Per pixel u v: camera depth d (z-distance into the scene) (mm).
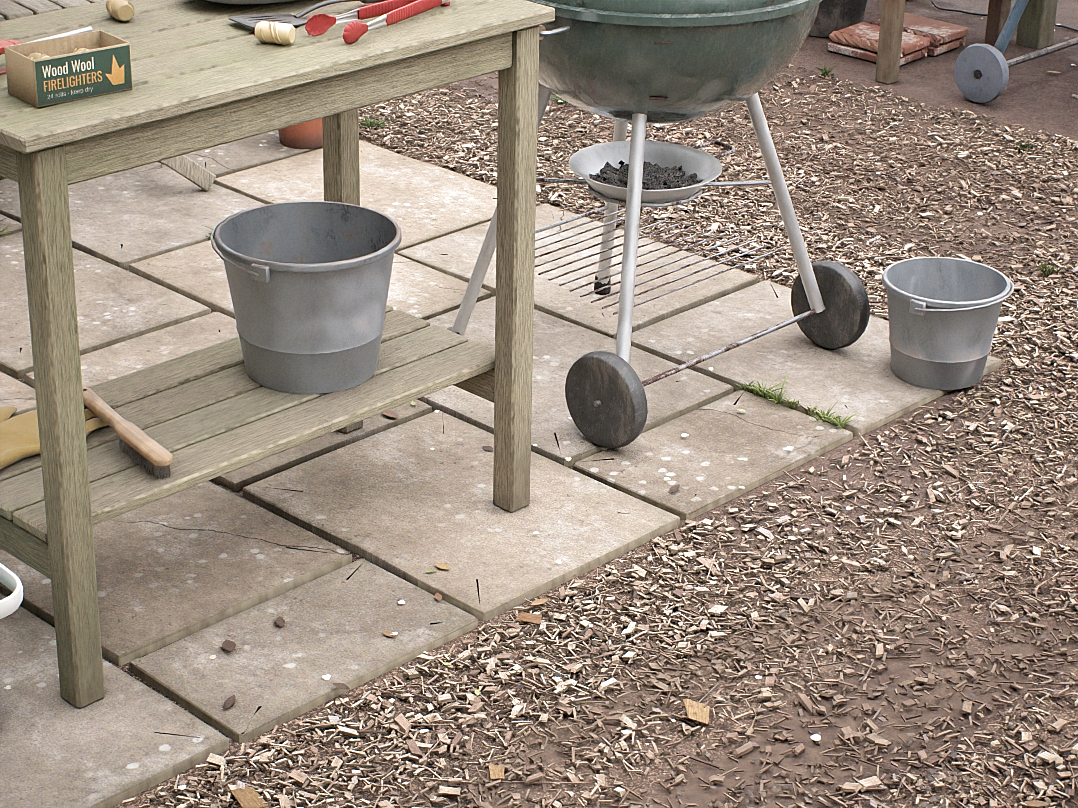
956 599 3270
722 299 4309
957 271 4030
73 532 2831
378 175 4940
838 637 3141
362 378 3306
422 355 3414
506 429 3418
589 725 2947
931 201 4880
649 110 3626
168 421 3177
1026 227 4702
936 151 5158
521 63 3168
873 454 3709
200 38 2986
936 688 3046
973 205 4837
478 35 3073
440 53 3058
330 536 3405
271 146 5108
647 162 3966
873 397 3900
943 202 4852
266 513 3454
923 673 3077
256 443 3117
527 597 3248
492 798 2784
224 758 2839
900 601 3249
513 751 2871
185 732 2889
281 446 3127
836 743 2897
